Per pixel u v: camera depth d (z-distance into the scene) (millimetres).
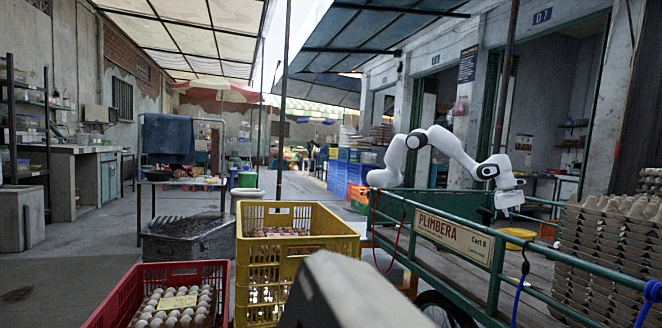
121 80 5769
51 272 2092
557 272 836
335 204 5386
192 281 1425
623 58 2809
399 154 1717
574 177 4818
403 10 4244
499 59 4480
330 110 11615
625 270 681
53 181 3151
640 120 2639
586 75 5238
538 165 5420
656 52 2559
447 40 5357
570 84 5425
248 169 5909
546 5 3639
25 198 2420
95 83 4842
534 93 5175
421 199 1795
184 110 11671
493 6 4173
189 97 11668
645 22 2616
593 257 746
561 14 3465
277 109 12808
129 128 6408
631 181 2657
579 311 774
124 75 6031
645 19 2614
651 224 644
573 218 798
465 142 4713
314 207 1576
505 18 4194
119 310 1156
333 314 157
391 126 6807
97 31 4846
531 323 801
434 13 4408
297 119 13138
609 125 2893
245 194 2981
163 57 7405
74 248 2547
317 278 198
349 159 5849
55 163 3138
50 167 3088
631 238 676
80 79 4388
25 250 2434
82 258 2352
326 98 9898
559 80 5326
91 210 3709
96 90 4883
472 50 4626
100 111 4510
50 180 3096
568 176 4905
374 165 5321
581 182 3364
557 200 5053
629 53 2767
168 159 2703
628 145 2708
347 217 4450
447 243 1038
